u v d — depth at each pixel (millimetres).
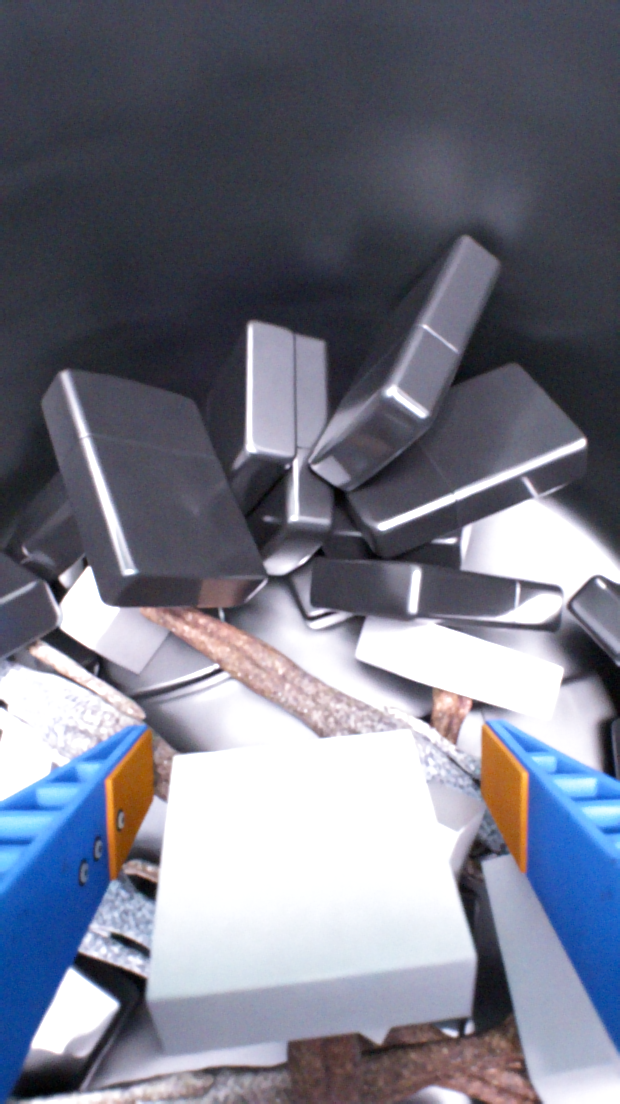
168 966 80
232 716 209
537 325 184
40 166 155
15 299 177
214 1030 81
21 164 153
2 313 178
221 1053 181
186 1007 78
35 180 157
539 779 112
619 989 82
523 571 220
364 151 160
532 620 176
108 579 139
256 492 182
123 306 191
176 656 200
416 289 178
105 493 143
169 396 176
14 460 212
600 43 128
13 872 82
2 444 206
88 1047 157
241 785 103
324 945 81
